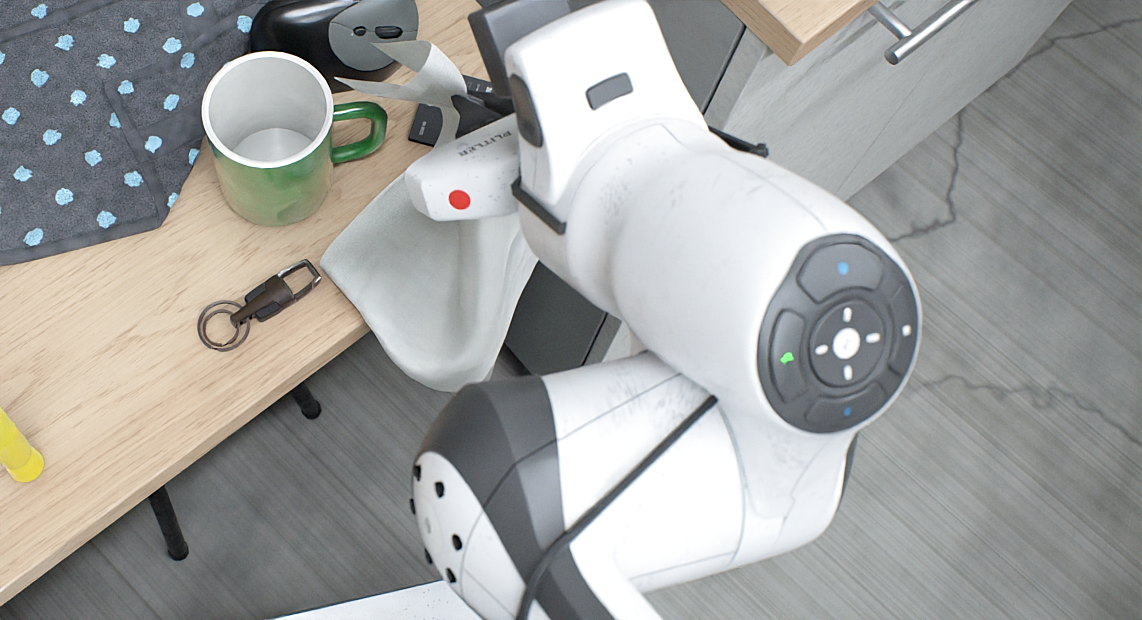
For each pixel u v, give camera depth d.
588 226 0.549
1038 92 1.787
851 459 0.549
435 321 0.889
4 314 0.881
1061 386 1.640
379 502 1.589
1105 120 1.772
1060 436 1.618
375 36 0.909
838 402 0.470
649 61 0.565
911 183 1.739
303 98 0.876
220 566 1.561
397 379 1.643
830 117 1.128
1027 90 1.788
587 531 0.492
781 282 0.458
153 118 0.924
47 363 0.869
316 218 0.906
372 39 0.909
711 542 0.524
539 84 0.555
